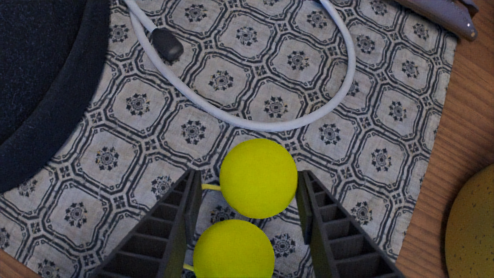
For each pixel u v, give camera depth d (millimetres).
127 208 220
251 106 248
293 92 254
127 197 222
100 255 210
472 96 276
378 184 244
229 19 264
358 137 251
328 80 260
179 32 256
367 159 248
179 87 240
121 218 218
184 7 262
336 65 264
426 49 280
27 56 167
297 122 243
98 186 221
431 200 247
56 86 187
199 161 234
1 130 175
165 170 229
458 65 282
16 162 188
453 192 251
